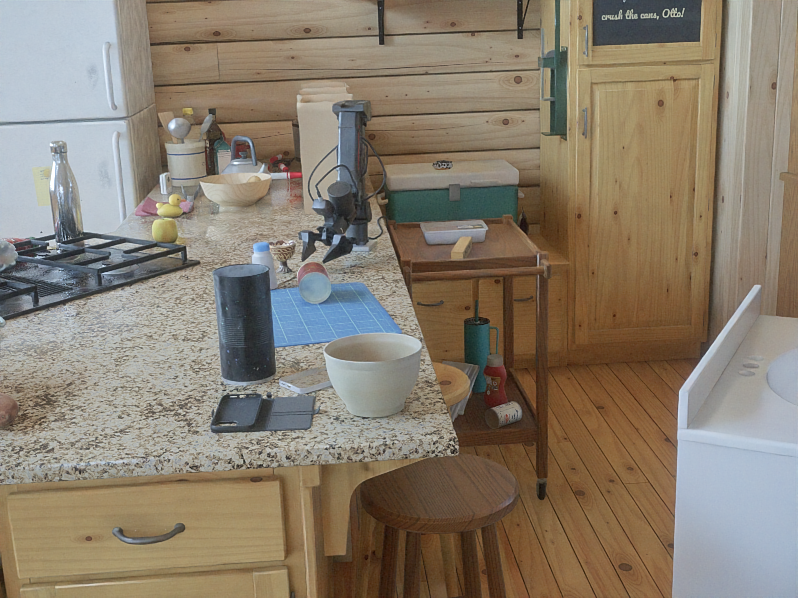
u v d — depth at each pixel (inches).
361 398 66.10
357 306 92.52
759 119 163.11
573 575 116.77
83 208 160.00
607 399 167.96
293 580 67.30
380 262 108.74
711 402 77.74
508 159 194.01
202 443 64.34
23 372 78.73
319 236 107.01
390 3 185.18
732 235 170.75
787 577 72.65
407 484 86.20
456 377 110.67
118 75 155.20
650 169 172.11
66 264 104.24
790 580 72.60
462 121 191.68
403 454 63.61
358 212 112.88
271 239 121.89
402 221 176.68
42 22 152.47
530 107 192.30
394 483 86.47
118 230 130.54
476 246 134.79
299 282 93.84
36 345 85.20
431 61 188.26
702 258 176.73
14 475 62.17
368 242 116.02
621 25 165.83
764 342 90.71
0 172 157.69
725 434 72.02
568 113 169.88
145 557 65.22
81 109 156.11
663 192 173.30
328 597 104.17
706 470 73.39
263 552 65.71
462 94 190.09
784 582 72.84
